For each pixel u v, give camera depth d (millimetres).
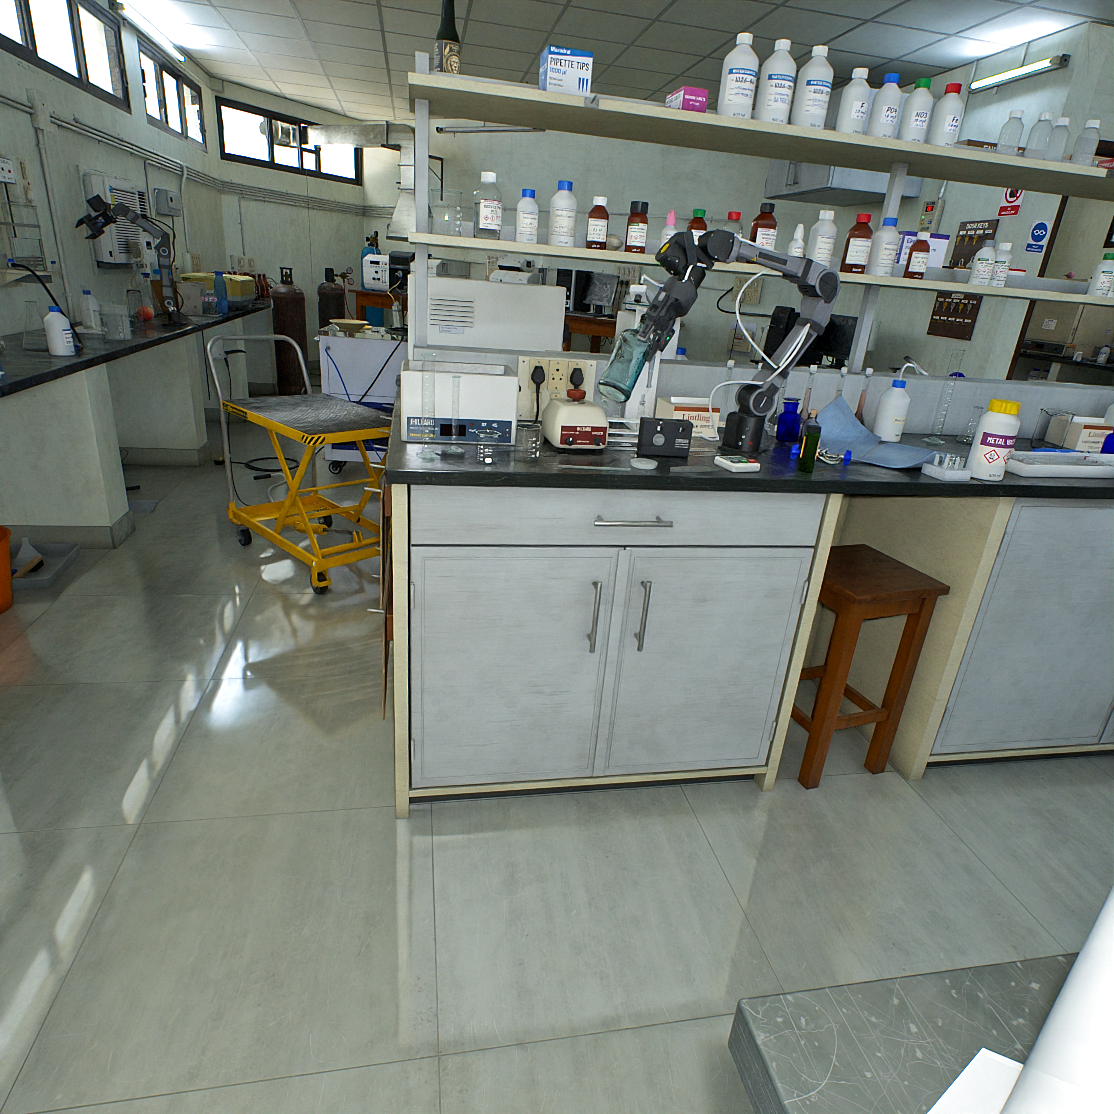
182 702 2023
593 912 1468
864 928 1485
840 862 1652
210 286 5020
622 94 5548
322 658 2301
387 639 1502
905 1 3375
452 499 1399
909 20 3603
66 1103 1072
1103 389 2197
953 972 372
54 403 2726
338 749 1886
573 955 1372
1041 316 7639
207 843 1556
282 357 5995
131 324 3804
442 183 7294
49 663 2151
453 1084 1140
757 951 1413
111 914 1375
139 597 2589
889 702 1893
